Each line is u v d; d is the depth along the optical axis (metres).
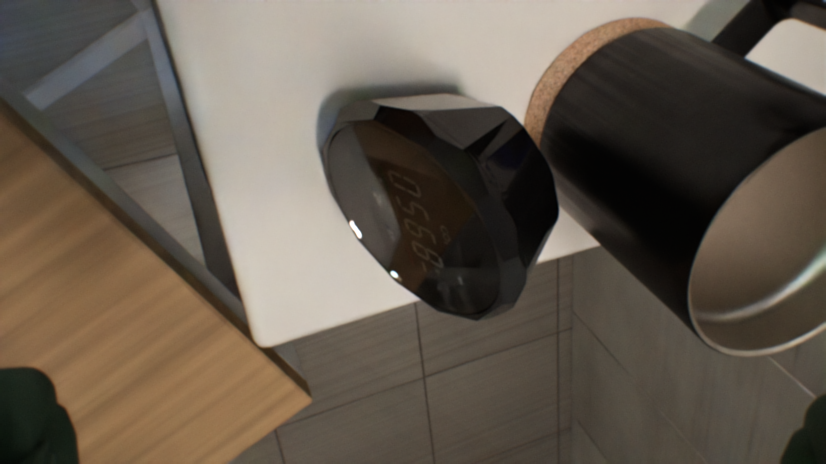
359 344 1.472
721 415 1.212
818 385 0.987
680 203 0.234
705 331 0.260
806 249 0.284
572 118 0.285
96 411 0.352
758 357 1.085
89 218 0.307
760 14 0.301
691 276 0.232
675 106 0.251
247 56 0.263
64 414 0.106
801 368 1.008
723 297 0.284
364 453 1.621
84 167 0.323
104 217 0.309
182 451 0.381
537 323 1.618
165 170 1.171
